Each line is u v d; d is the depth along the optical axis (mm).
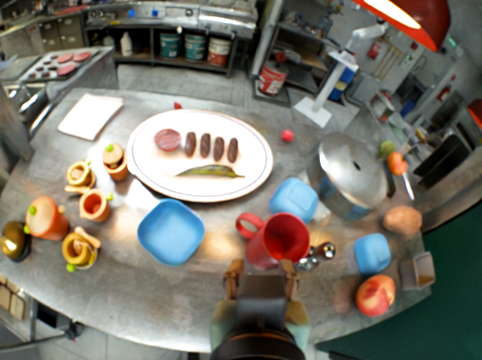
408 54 2096
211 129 478
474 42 102
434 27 54
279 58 1874
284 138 505
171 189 350
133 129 430
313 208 371
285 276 150
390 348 414
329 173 403
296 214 358
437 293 347
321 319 279
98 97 450
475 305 172
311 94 2631
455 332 190
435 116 3049
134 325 214
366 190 402
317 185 435
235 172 401
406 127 990
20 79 444
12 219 215
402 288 331
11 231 176
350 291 320
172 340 217
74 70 529
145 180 345
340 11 1941
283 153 496
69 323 512
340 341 712
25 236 206
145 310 235
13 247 168
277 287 78
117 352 625
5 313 218
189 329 235
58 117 392
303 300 299
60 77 492
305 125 594
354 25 2067
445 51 2694
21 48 1405
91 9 1392
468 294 220
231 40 1979
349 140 498
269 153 456
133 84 1892
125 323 211
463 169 333
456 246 341
